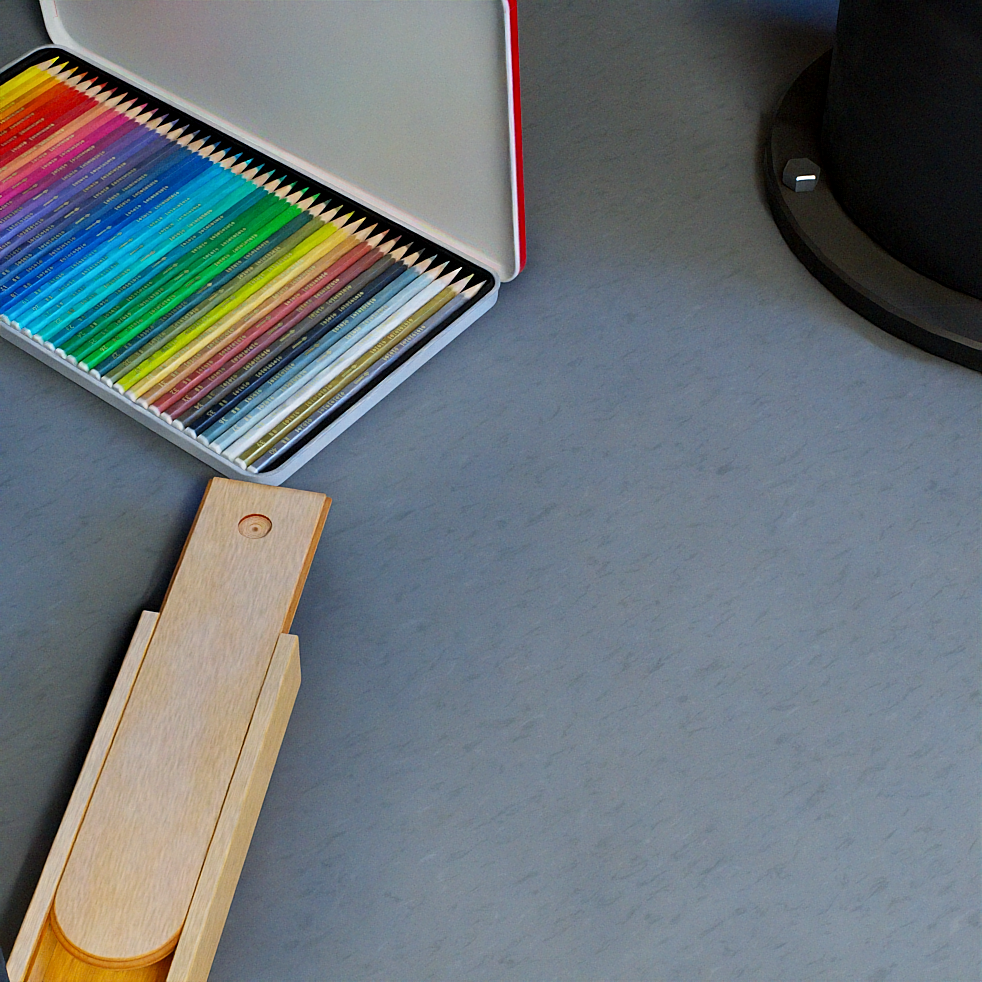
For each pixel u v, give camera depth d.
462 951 0.682
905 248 0.887
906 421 0.851
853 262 0.895
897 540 0.807
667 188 0.949
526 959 0.680
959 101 0.826
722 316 0.892
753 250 0.921
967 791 0.728
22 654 0.762
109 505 0.812
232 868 0.687
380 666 0.762
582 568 0.795
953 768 0.735
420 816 0.718
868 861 0.708
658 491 0.823
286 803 0.720
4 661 0.759
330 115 0.917
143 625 0.740
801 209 0.919
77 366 0.856
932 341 0.872
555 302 0.896
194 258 0.902
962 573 0.796
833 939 0.687
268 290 0.887
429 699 0.752
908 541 0.807
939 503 0.821
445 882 0.700
